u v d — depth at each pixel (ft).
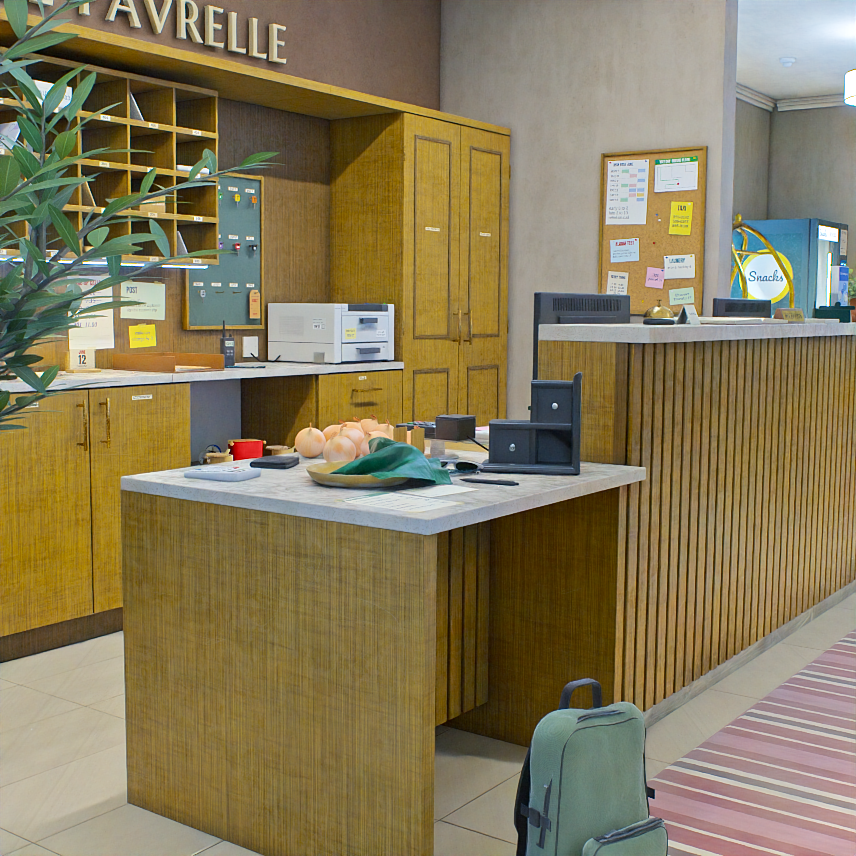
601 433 9.555
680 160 17.553
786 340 12.242
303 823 7.767
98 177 13.968
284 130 16.937
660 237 17.842
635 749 7.211
